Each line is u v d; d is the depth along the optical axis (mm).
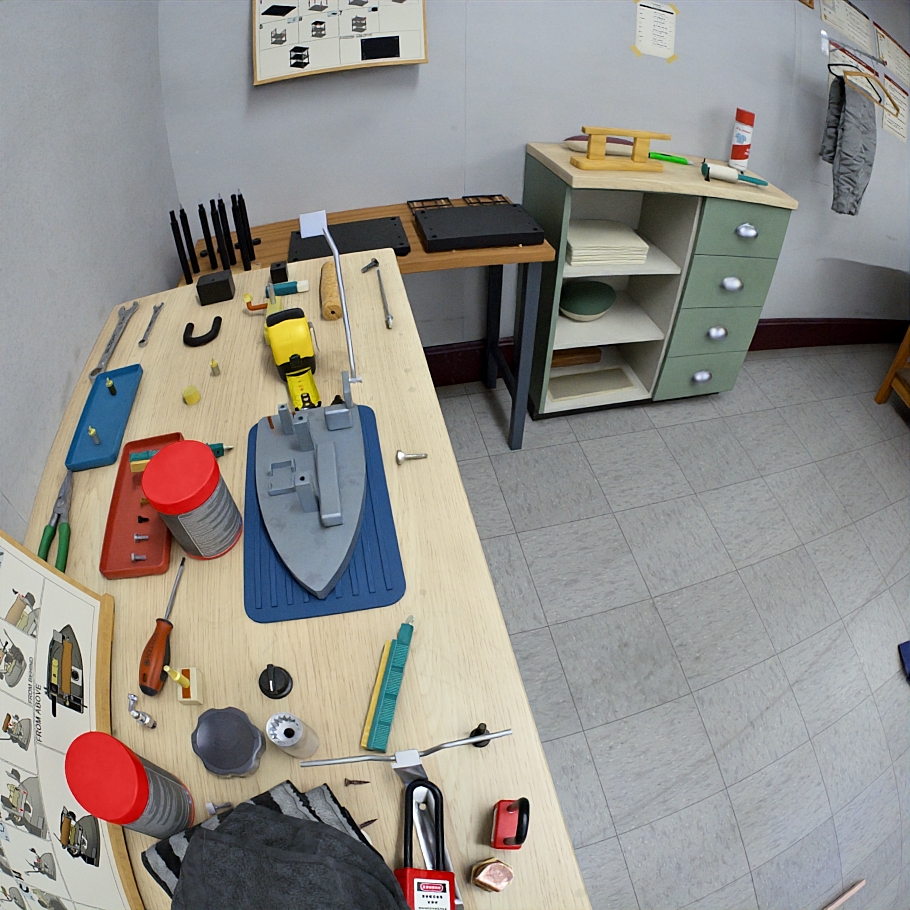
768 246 1378
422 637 435
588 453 1743
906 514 1526
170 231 1164
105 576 448
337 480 502
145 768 269
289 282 803
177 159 1128
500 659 422
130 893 213
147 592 450
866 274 1959
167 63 889
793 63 1117
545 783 347
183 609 441
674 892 791
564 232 1273
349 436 562
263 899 211
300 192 1323
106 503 521
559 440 1782
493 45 1095
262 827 275
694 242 1350
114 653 400
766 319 2062
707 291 1478
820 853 746
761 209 1271
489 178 1420
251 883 222
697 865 838
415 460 570
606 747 1101
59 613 360
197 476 428
